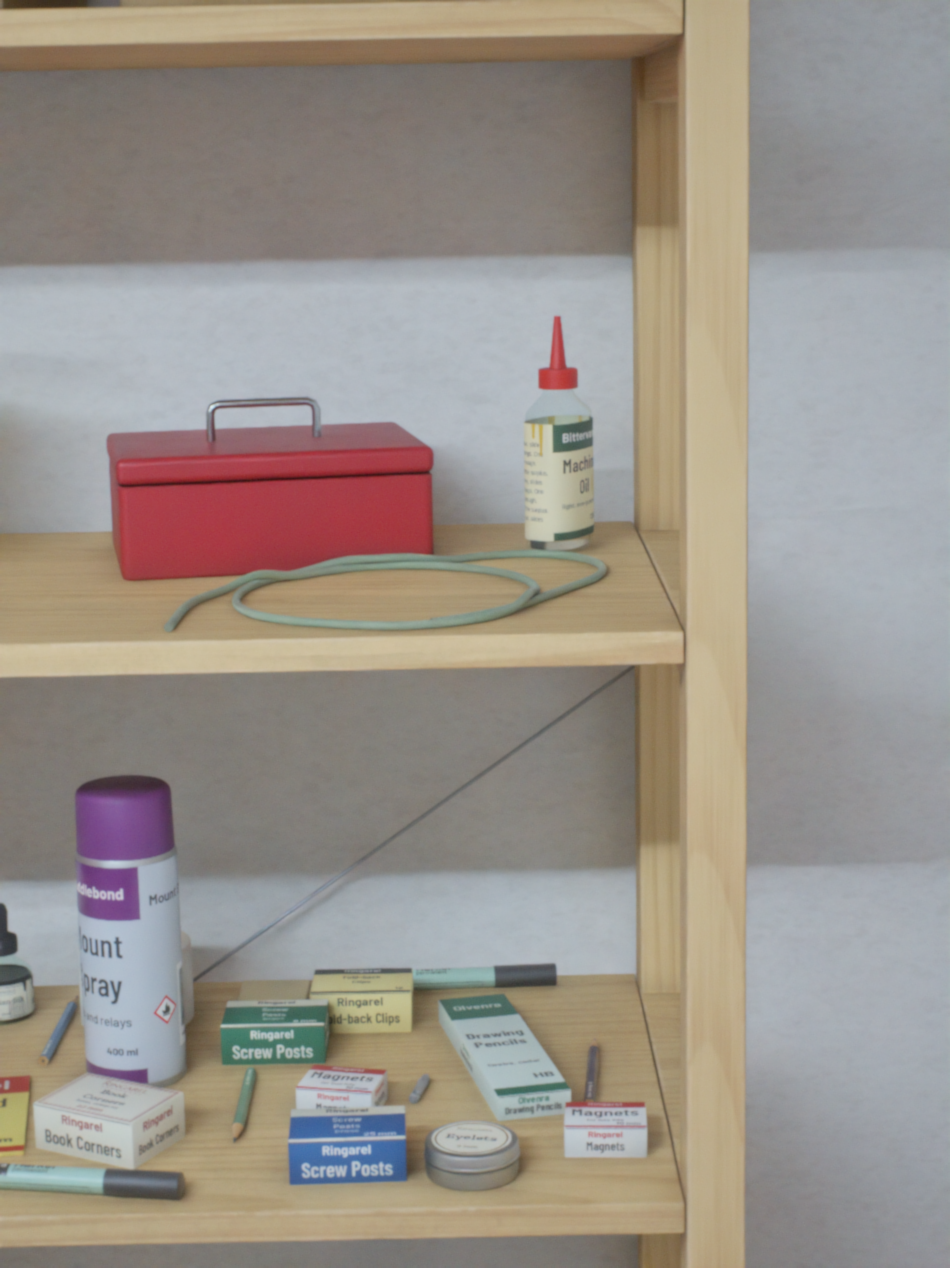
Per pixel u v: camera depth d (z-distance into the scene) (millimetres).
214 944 1802
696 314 1291
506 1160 1421
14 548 1647
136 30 1261
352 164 1688
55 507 1735
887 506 1739
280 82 1676
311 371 1717
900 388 1722
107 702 1764
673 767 1709
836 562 1747
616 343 1714
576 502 1571
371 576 1514
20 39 1262
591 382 1720
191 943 1802
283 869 1791
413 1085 1578
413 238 1698
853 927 1803
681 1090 1416
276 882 1793
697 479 1309
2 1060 1635
